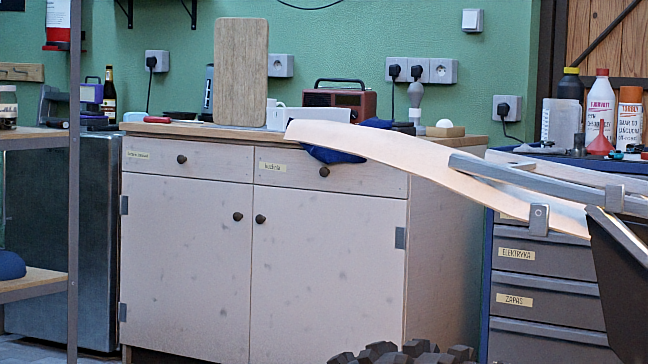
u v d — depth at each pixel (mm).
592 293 3246
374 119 3877
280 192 3986
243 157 4057
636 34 4026
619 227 1484
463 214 4088
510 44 4139
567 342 3326
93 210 4418
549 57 4151
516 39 4126
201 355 4212
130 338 4384
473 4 4203
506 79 4156
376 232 3799
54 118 5171
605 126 3617
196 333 4217
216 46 4233
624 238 1481
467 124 4246
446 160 1660
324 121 1805
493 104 4133
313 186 3914
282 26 4638
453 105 4271
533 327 3345
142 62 5026
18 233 4635
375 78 4433
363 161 3793
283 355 4023
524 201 1589
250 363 4099
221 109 4241
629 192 1653
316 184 3907
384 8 4393
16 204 4630
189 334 4234
